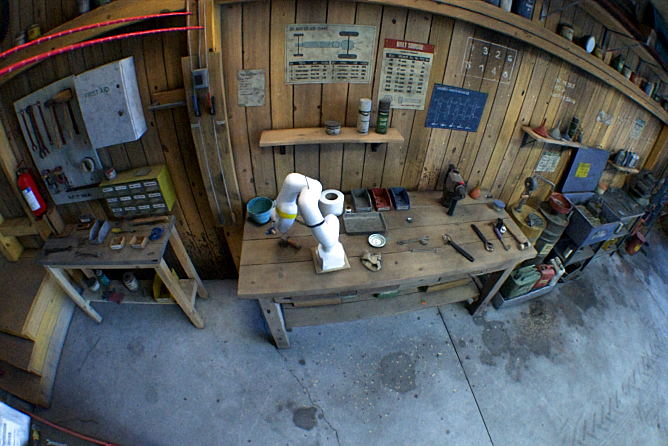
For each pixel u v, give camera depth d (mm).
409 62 1378
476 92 1578
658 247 3296
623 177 2715
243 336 1855
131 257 1197
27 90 668
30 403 670
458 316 2202
